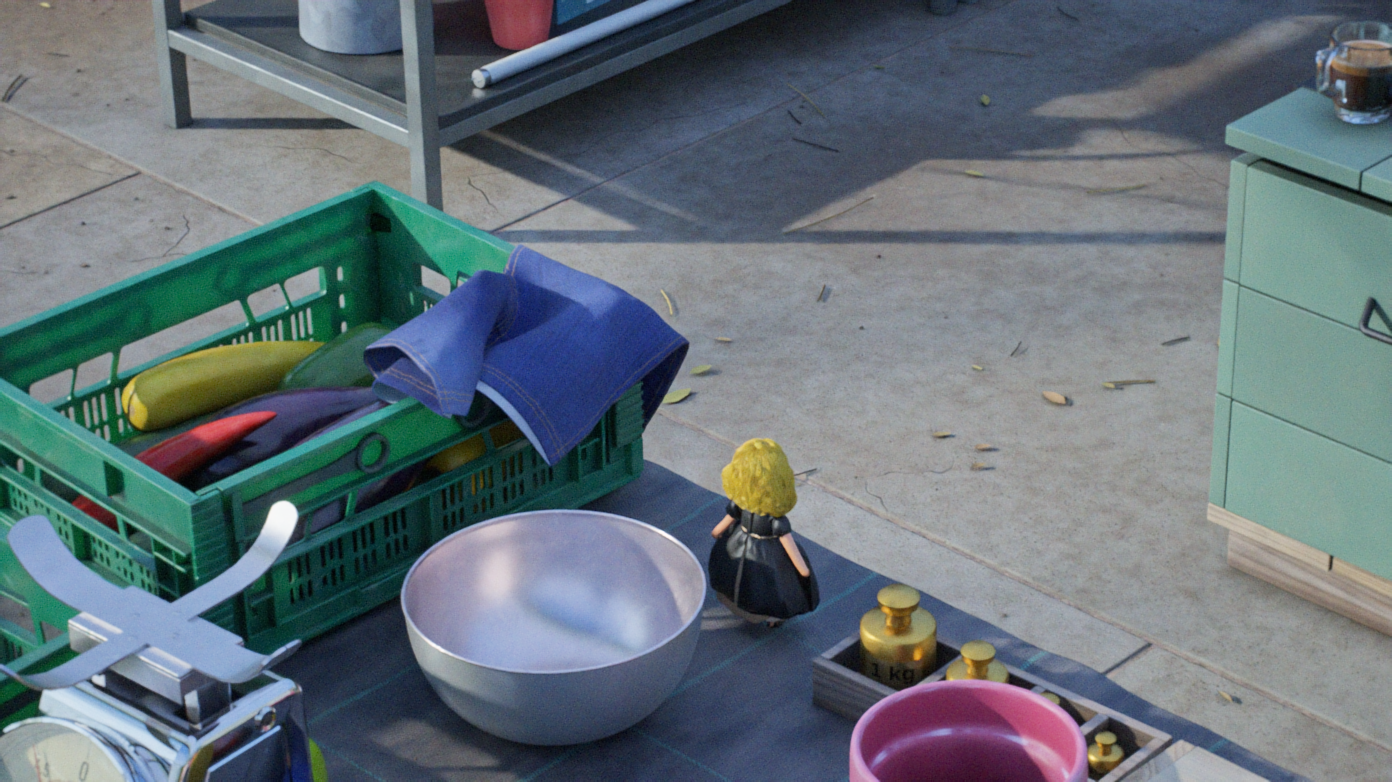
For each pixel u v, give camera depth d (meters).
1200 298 4.500
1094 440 4.178
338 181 4.852
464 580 2.343
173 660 1.971
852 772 2.033
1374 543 3.712
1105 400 4.264
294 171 4.883
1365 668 3.734
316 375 2.560
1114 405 4.253
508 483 2.464
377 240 2.678
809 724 2.280
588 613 2.364
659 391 2.542
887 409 4.253
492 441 2.437
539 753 2.256
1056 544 3.968
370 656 2.360
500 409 2.431
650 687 2.219
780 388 4.304
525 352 2.414
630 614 2.354
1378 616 3.787
